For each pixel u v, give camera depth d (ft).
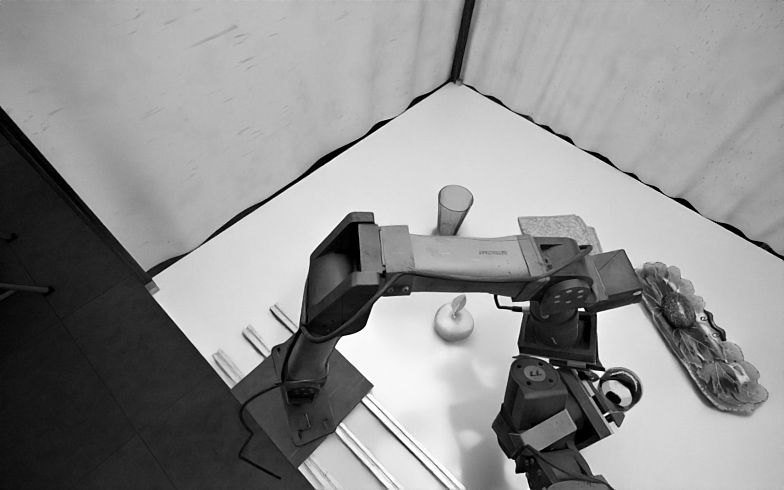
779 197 3.155
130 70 2.022
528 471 1.619
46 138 1.947
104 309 5.344
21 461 4.310
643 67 3.237
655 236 3.399
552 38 3.580
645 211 3.557
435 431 2.424
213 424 4.625
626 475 2.348
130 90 2.079
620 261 1.599
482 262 1.348
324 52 2.963
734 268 3.255
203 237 3.078
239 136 2.810
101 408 4.653
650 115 3.405
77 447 4.415
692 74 3.022
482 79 4.312
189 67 2.267
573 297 1.447
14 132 1.752
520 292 1.424
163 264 5.785
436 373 2.626
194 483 4.287
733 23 2.705
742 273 3.231
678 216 3.546
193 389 4.831
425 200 3.481
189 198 2.767
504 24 3.793
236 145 2.841
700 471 2.383
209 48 2.288
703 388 2.588
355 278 1.195
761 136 2.994
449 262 1.319
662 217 3.528
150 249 2.840
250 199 3.274
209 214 3.013
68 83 1.890
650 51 3.132
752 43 2.703
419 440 2.391
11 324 5.156
